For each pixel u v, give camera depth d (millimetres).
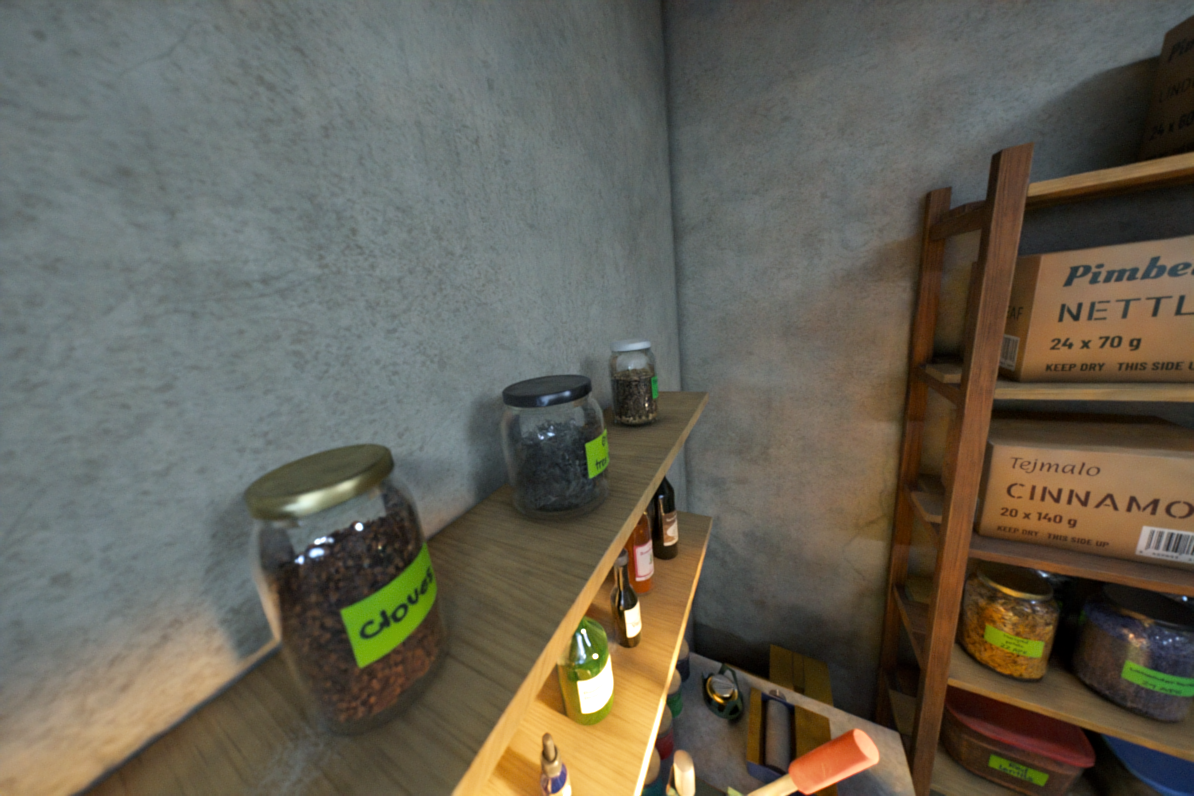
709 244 1275
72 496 199
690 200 1269
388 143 356
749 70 1095
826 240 1107
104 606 209
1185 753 725
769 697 896
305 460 233
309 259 297
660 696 516
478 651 255
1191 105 665
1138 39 758
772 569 1470
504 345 511
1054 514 773
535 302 575
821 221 1101
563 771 408
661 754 835
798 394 1256
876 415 1158
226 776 200
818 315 1167
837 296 1129
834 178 1060
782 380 1270
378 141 347
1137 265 630
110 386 209
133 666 218
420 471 393
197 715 236
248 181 263
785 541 1413
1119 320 655
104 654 209
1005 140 882
